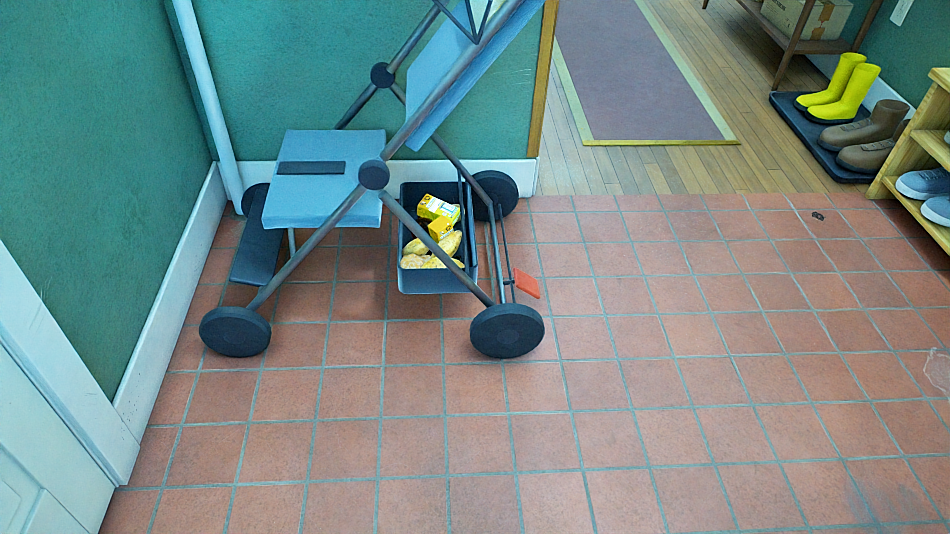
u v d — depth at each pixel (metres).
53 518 1.076
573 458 1.386
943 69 1.828
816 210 2.082
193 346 1.573
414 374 1.536
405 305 1.701
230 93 1.753
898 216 2.075
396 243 1.883
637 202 2.077
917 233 2.013
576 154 2.272
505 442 1.409
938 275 1.870
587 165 2.224
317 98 1.781
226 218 1.938
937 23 2.207
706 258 1.887
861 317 1.733
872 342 1.667
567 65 2.781
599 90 2.623
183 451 1.363
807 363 1.607
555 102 2.545
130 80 1.385
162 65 1.555
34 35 1.047
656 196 2.105
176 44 1.645
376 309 1.687
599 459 1.387
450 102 1.190
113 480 1.278
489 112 1.849
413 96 1.357
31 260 1.028
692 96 2.615
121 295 1.326
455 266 1.396
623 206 2.058
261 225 1.627
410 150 1.926
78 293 1.164
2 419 0.952
